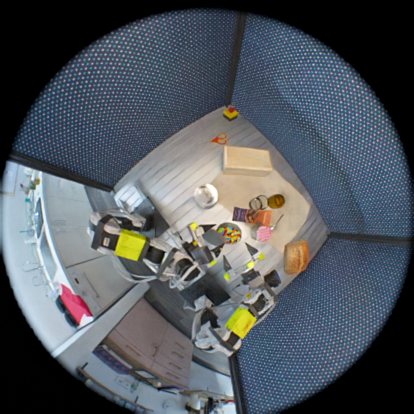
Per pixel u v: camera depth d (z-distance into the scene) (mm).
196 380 914
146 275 1418
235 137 692
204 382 929
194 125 697
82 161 363
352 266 341
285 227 669
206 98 553
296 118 403
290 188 676
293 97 322
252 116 630
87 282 724
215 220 676
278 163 698
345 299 261
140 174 687
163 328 1156
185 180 696
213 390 795
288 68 210
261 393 127
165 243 371
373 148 144
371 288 164
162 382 485
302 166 592
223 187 678
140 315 1060
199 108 607
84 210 1195
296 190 676
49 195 669
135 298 1050
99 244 264
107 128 348
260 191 676
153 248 348
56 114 115
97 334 418
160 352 805
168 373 581
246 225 686
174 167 692
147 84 291
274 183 678
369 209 279
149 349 750
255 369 271
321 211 650
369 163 195
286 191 676
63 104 112
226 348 240
